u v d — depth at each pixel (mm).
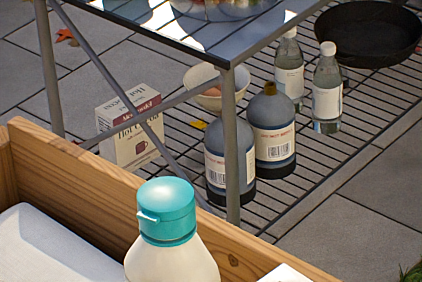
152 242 743
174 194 739
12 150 984
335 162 3081
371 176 3027
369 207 2933
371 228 2865
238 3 2065
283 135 2431
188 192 740
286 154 2462
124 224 925
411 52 2822
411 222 2876
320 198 2966
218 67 2036
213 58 1996
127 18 2110
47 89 2431
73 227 978
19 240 942
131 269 771
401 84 3356
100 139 2391
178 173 2288
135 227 916
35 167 973
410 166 3053
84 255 923
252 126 2433
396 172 3036
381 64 2791
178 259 749
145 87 2518
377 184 3000
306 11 2112
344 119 3231
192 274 752
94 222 952
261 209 2941
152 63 3501
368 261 2771
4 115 3320
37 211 970
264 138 2431
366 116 3239
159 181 750
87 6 2158
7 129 997
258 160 2470
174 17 2106
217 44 2027
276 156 2454
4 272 916
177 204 731
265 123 2410
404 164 3061
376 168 3052
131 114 2461
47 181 971
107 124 2452
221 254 858
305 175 3042
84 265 914
